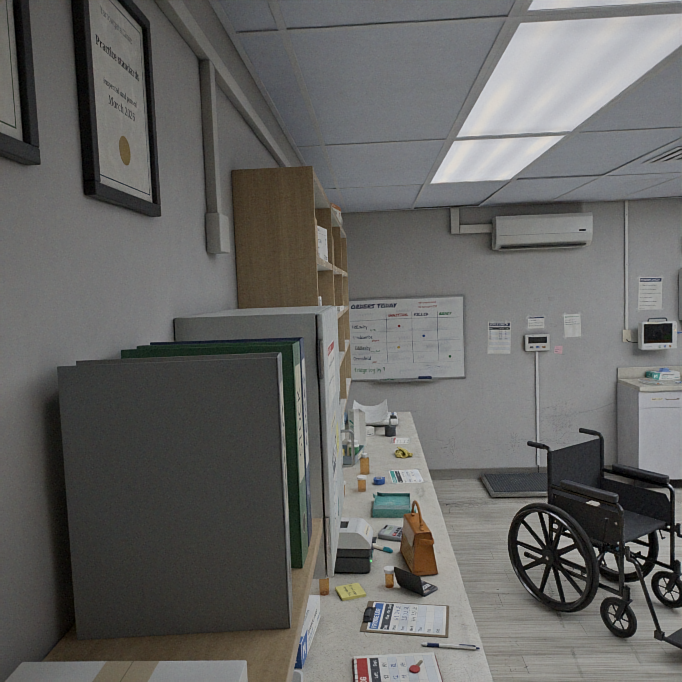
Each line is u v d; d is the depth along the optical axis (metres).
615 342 5.688
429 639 1.621
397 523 2.421
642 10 1.622
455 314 5.726
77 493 0.680
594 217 5.610
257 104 2.094
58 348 0.719
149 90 1.011
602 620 3.337
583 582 3.762
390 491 2.802
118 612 0.692
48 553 0.682
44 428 0.683
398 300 5.742
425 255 5.713
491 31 1.736
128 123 0.932
